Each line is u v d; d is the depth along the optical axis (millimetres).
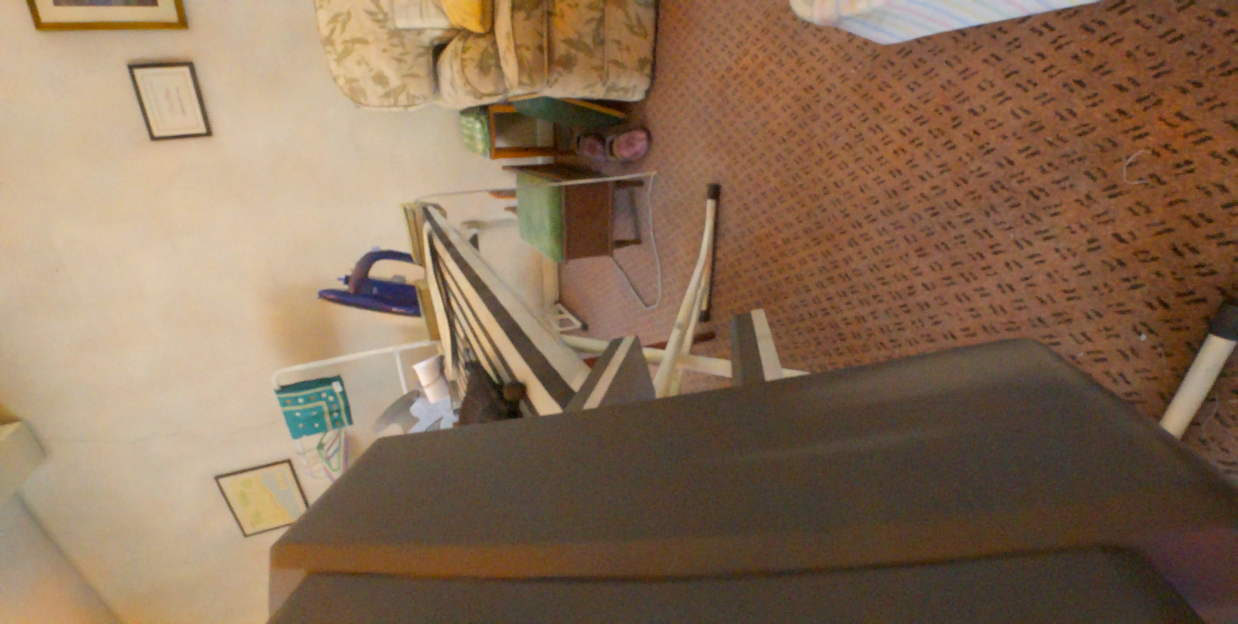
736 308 1230
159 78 1429
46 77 1285
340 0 1323
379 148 1872
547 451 53
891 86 737
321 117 1727
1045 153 563
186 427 1908
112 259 1562
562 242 1458
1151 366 499
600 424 54
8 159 1311
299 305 1958
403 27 1353
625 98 1397
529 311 370
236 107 1580
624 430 52
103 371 1675
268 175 1716
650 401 56
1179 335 471
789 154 969
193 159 1576
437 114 1925
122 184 1496
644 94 1388
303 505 2313
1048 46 532
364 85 1444
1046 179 568
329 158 1798
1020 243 613
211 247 1712
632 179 1595
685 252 1395
